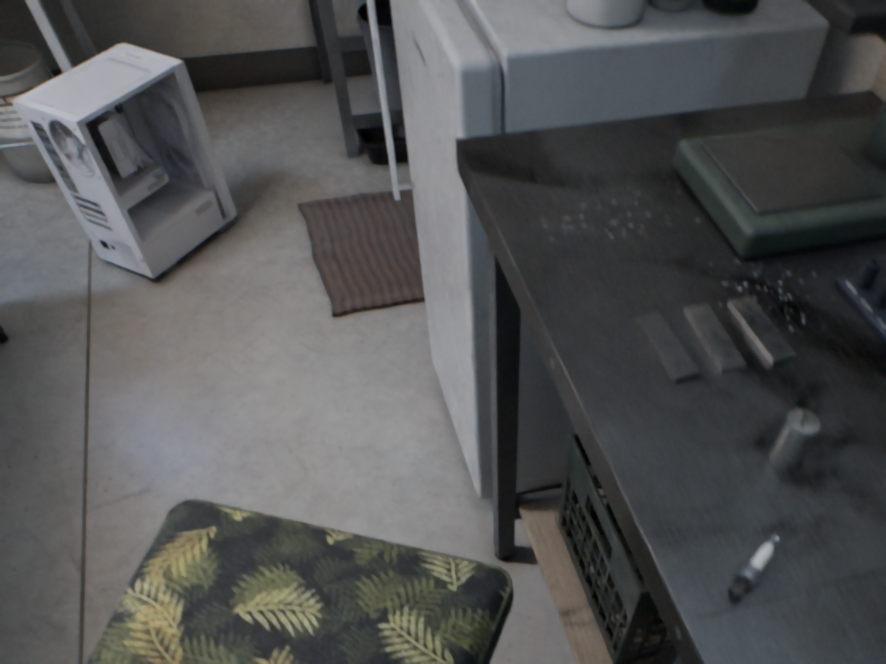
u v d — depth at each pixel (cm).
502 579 86.0
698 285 63.7
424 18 86.4
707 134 77.7
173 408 164.3
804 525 49.8
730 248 66.8
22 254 192.4
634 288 63.2
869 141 69.3
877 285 63.2
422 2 86.1
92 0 214.3
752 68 86.6
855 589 47.1
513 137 76.1
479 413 125.2
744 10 84.2
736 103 89.9
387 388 169.8
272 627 77.1
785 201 64.9
